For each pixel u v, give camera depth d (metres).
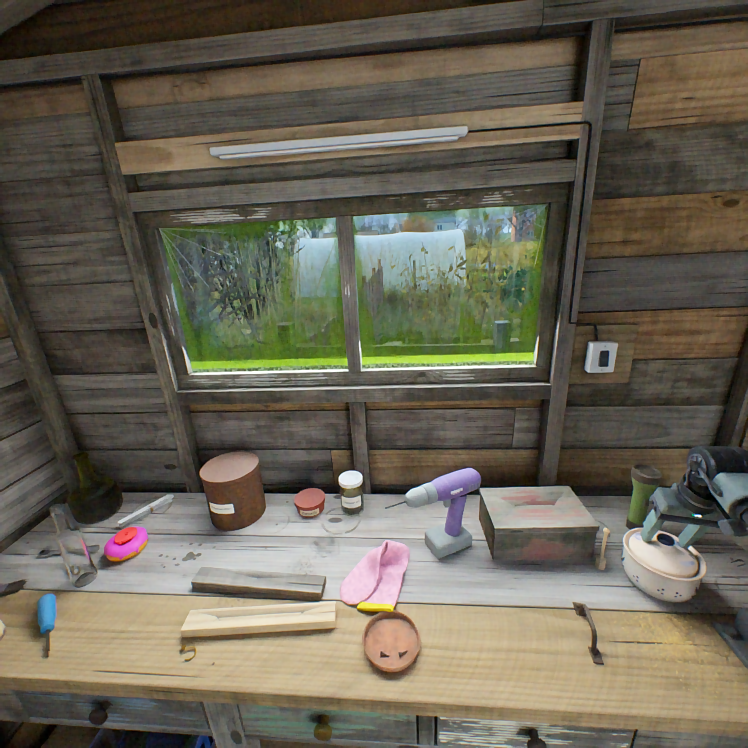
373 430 1.163
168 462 1.266
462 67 0.841
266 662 0.714
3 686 0.724
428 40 0.799
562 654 0.699
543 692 0.642
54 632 0.795
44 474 1.201
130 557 0.974
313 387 1.092
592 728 0.664
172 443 1.245
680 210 0.895
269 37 0.810
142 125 0.930
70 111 0.937
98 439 1.263
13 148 0.974
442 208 0.915
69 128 0.945
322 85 0.875
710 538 0.940
